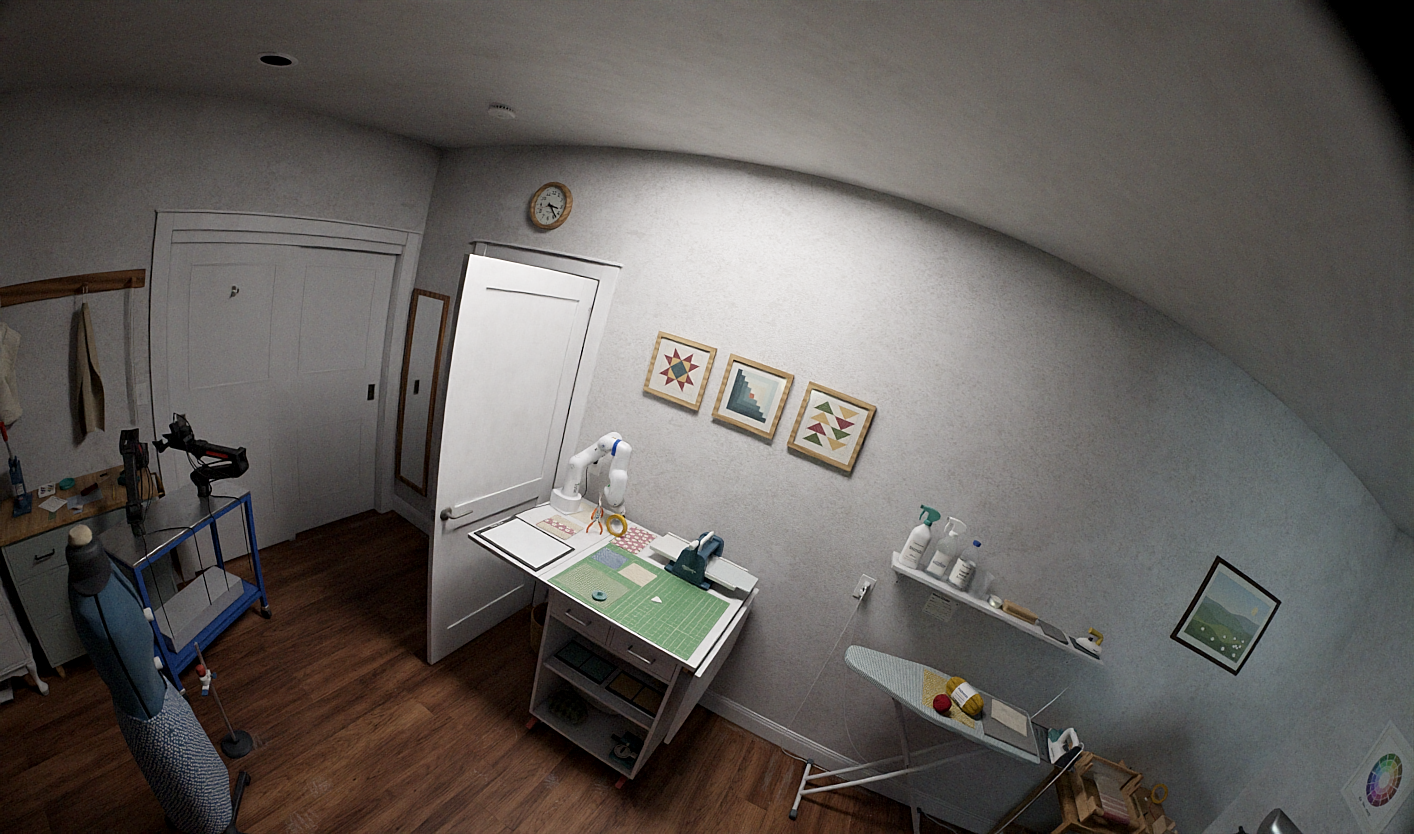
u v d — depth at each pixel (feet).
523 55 3.687
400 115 6.002
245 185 5.301
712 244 6.526
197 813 2.744
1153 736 4.755
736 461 7.241
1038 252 4.524
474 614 8.310
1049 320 4.702
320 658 6.911
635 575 6.688
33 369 3.175
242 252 5.930
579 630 6.086
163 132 3.526
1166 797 4.266
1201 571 4.133
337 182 6.785
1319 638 2.710
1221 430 3.664
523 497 8.274
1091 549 5.035
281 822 4.258
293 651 6.788
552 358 7.427
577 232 7.449
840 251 5.759
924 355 5.627
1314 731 2.386
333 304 8.215
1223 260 1.974
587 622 5.978
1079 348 4.587
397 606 8.723
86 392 4.046
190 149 4.100
